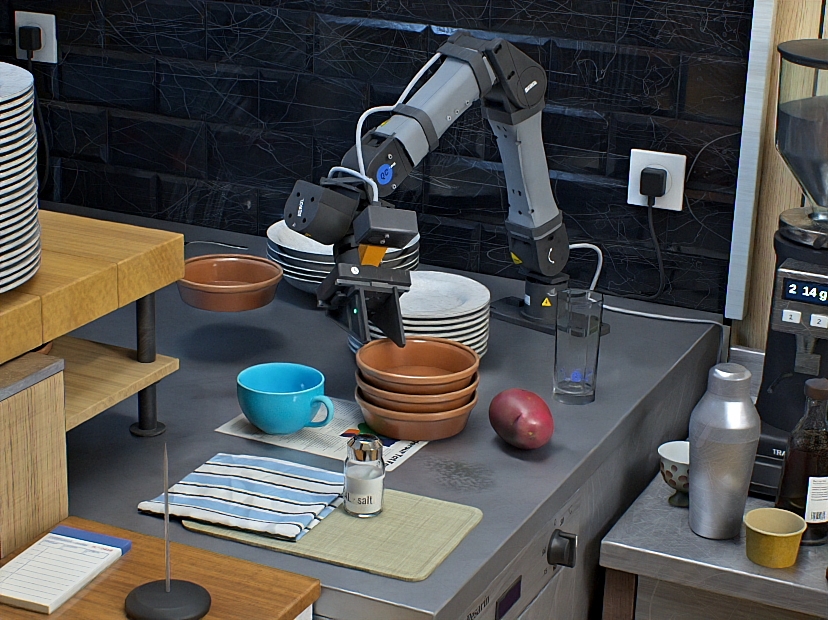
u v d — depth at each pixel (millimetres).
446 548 1738
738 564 1976
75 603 1589
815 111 2127
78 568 1636
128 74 2856
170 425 2035
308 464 1939
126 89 2865
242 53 2749
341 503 1832
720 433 1980
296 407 1974
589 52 2495
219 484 1860
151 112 2860
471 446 2005
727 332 2523
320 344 2327
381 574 1684
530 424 1955
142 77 2845
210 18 2757
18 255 1707
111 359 1987
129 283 1875
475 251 2670
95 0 2843
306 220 2069
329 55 2682
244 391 1981
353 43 2658
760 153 2408
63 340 2044
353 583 1668
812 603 1929
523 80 2226
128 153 2900
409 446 1997
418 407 1986
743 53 2399
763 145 2417
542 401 1988
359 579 1676
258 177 2802
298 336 2355
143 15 2810
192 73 2801
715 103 2436
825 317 2126
